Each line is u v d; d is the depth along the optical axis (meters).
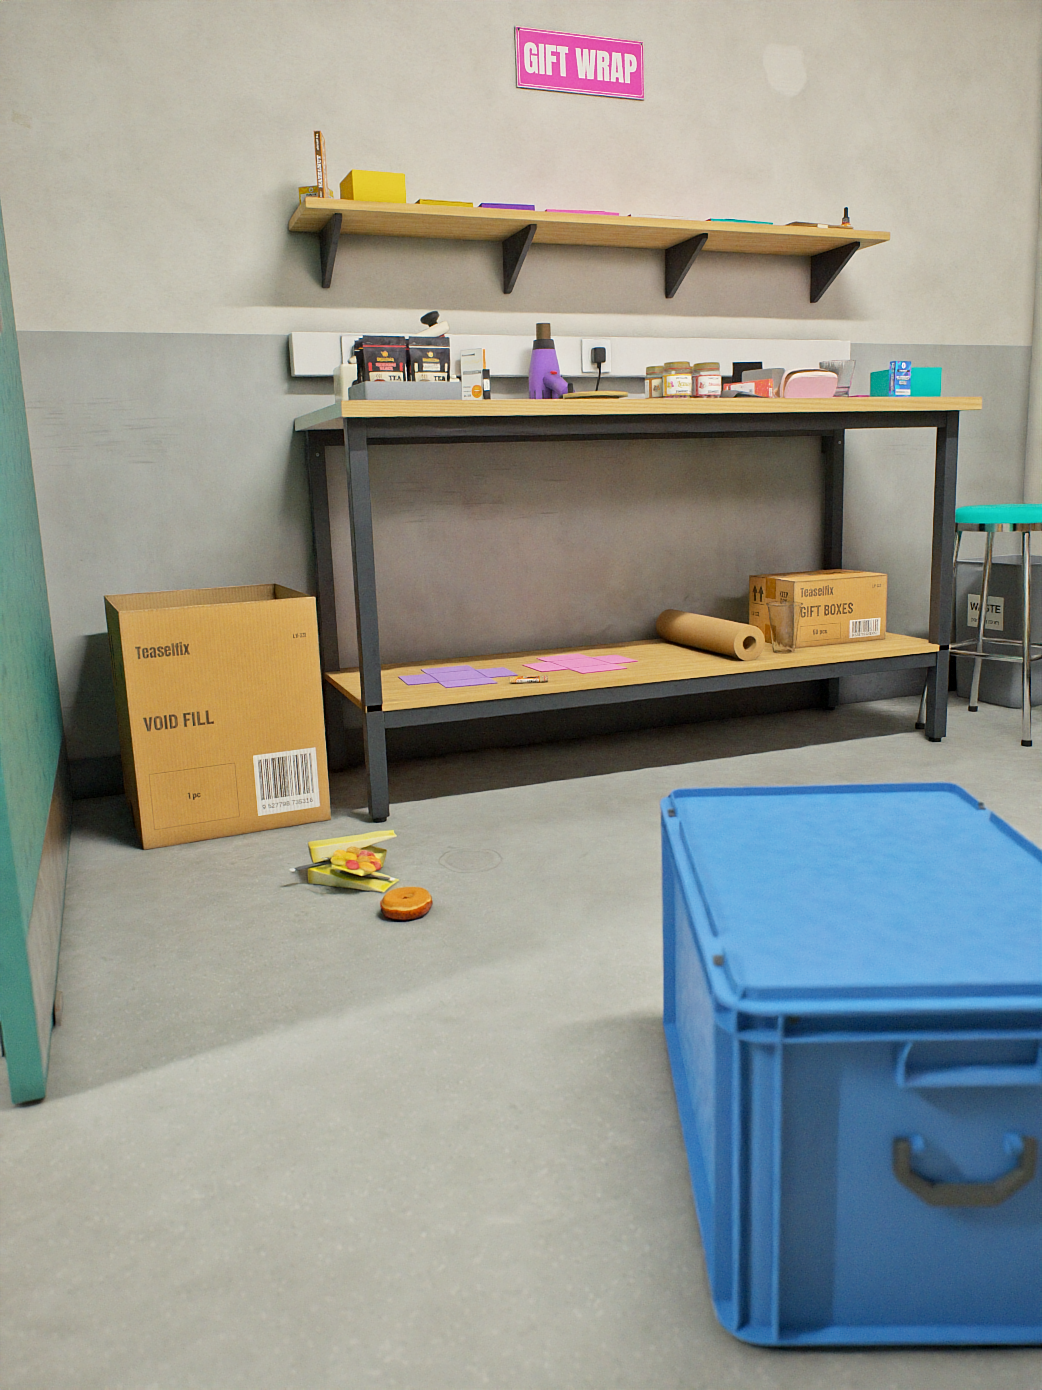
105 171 2.466
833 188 3.142
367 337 2.232
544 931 1.804
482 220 2.580
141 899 2.004
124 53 2.441
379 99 2.653
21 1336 0.973
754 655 2.743
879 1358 0.918
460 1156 1.211
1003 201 3.362
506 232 2.714
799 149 3.082
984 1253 0.916
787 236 2.869
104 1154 1.236
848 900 1.073
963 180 3.297
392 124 2.673
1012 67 3.292
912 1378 0.897
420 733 2.958
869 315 3.257
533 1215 1.110
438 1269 1.039
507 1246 1.067
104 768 2.676
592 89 2.831
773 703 3.358
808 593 2.889
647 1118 1.271
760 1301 0.931
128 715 2.239
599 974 1.641
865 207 3.190
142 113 2.474
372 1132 1.261
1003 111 3.307
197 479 2.649
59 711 2.429
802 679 2.753
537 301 2.881
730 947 0.976
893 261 3.256
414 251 2.744
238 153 2.560
